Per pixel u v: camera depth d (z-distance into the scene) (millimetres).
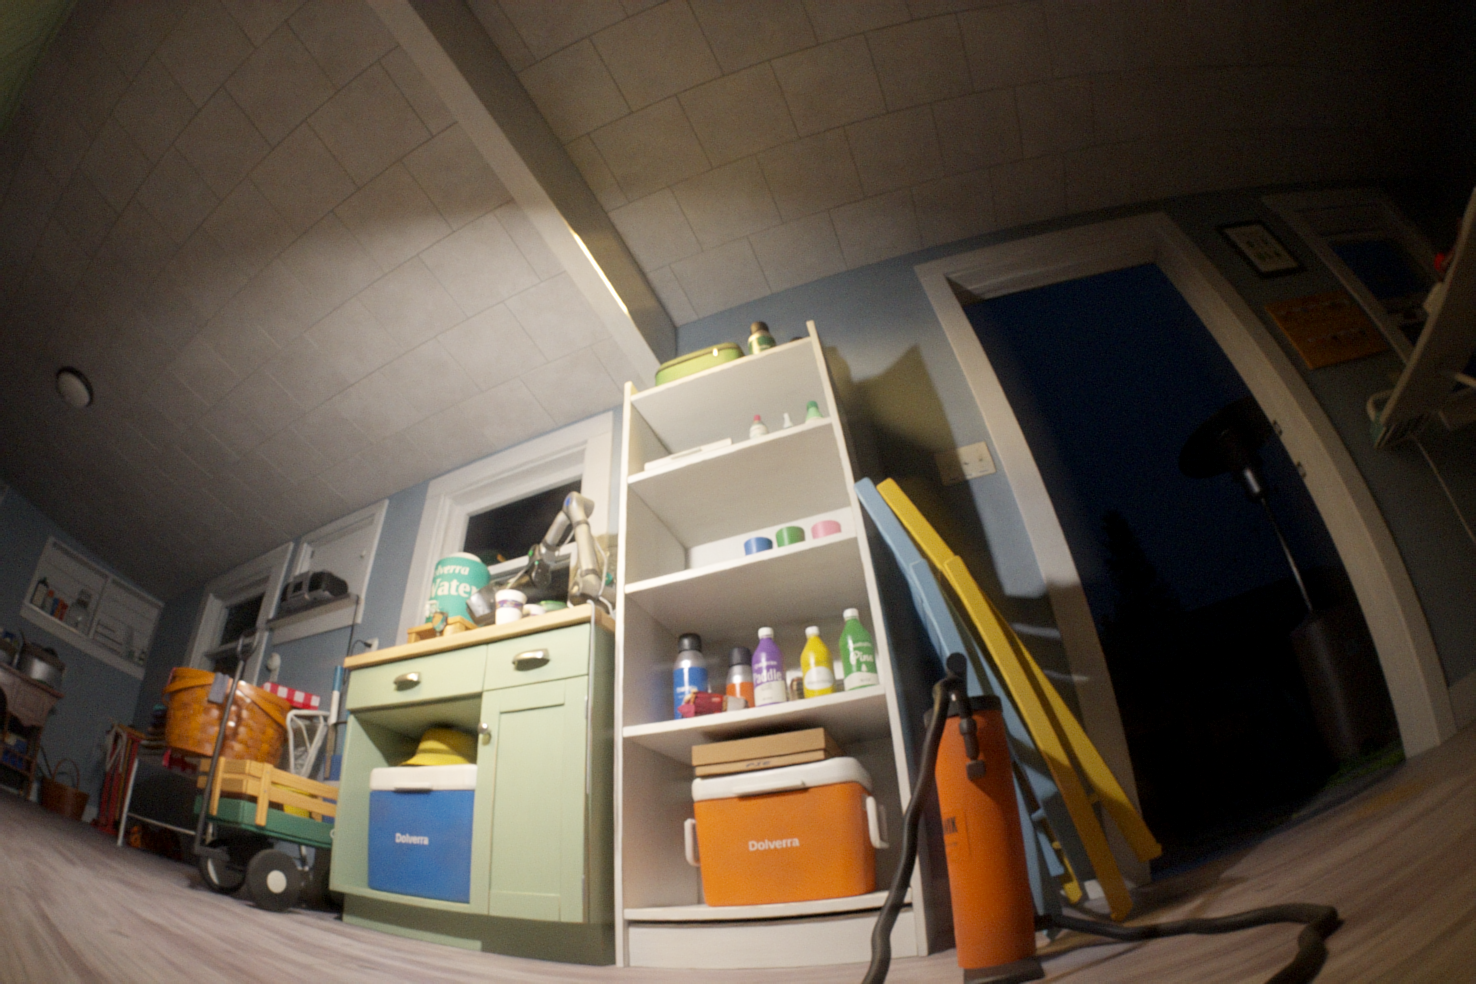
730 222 2085
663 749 1361
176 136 1269
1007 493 1571
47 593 2847
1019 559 1471
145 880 946
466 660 1438
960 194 1942
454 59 1217
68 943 279
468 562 1945
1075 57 1395
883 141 1786
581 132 1752
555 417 2448
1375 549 954
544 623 1366
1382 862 279
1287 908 306
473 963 918
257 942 671
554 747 1229
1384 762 970
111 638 3239
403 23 1084
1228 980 252
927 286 2035
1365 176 1322
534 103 1646
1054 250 1903
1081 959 509
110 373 2013
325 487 2755
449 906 1142
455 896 1208
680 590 1433
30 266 1440
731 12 1413
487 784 1240
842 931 910
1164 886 835
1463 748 443
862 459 1822
